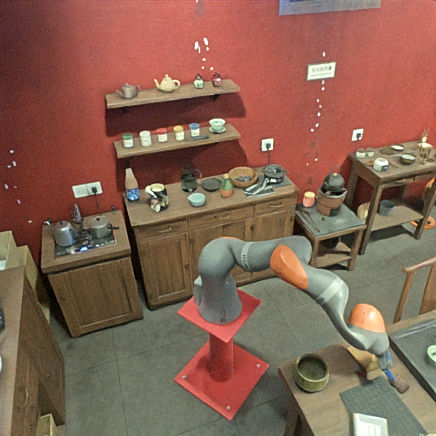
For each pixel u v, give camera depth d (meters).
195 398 2.347
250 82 2.506
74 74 2.128
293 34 2.420
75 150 2.372
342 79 2.728
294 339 2.678
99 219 2.423
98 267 2.400
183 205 2.523
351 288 3.053
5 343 1.628
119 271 2.486
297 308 2.898
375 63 2.745
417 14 2.635
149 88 2.309
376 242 3.499
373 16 2.533
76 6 1.952
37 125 2.214
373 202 3.028
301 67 2.568
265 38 2.374
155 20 2.111
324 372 1.675
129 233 2.865
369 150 3.065
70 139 2.323
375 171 2.909
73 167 2.429
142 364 2.537
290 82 2.603
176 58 2.263
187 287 2.848
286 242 1.554
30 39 1.966
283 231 2.858
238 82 2.478
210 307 1.964
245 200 2.562
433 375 1.639
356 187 3.412
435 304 2.045
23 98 2.110
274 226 2.802
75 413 2.282
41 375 1.906
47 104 2.168
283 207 2.713
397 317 1.985
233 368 2.492
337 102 2.826
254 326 2.770
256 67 2.461
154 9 2.078
